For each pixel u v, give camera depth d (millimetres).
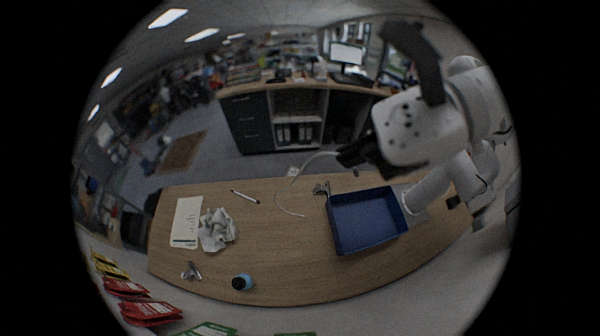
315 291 293
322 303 279
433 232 346
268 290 294
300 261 343
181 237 356
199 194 459
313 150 1837
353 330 114
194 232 373
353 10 1125
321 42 4927
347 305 229
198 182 1565
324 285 302
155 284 183
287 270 328
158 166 1790
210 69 4098
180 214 405
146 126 3392
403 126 96
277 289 297
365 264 326
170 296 165
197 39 2286
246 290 289
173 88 2313
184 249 336
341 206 430
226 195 458
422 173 513
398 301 153
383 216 404
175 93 2477
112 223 284
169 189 470
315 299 279
